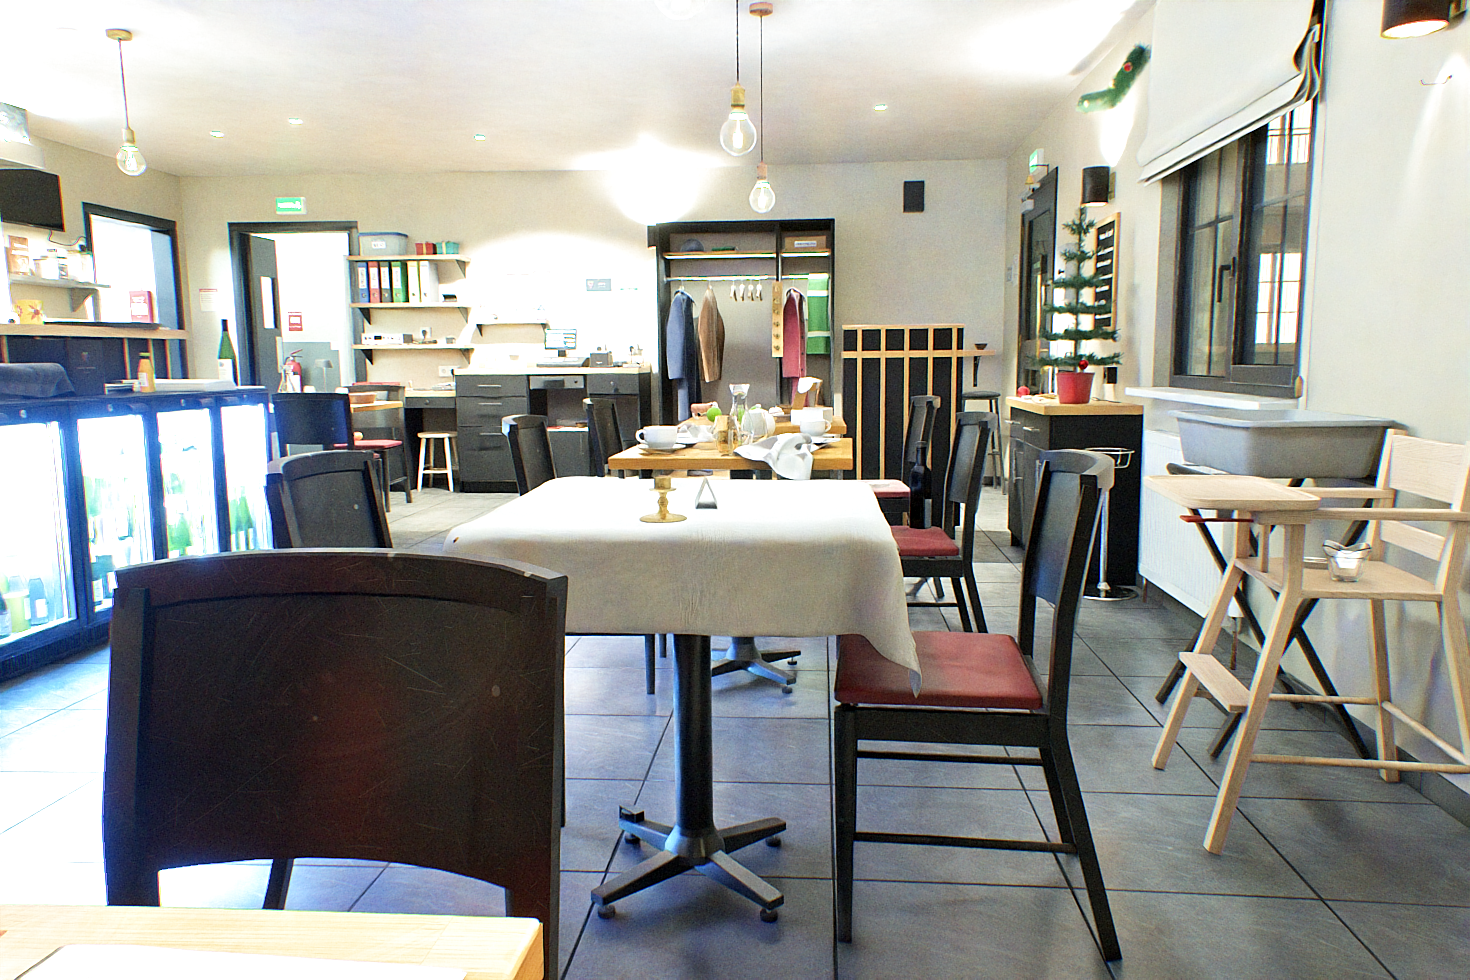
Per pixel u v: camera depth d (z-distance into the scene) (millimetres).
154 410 4257
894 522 6018
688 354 8128
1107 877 2158
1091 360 4753
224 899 2115
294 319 10653
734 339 8472
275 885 2014
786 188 8305
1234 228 3786
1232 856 2247
